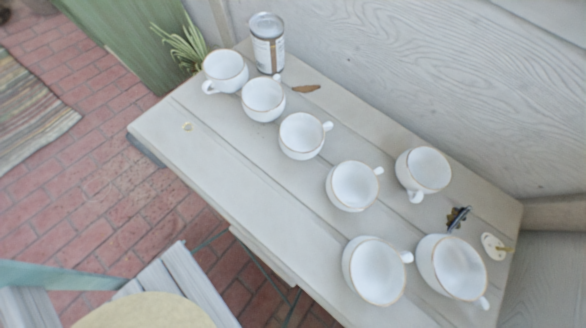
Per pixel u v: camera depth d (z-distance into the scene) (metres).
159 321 0.321
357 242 0.290
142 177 0.852
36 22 1.134
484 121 0.379
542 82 0.286
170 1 0.781
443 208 0.374
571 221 0.383
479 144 0.419
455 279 0.313
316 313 0.719
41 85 0.972
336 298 0.305
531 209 0.423
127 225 0.778
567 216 0.381
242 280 0.741
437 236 0.307
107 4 0.647
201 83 0.438
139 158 0.882
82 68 1.042
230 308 0.704
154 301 0.334
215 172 0.365
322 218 0.350
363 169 0.353
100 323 0.316
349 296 0.308
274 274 0.757
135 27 0.745
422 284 0.322
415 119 0.484
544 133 0.329
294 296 0.733
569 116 0.293
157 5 0.755
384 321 0.299
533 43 0.265
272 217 0.343
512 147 0.379
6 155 0.833
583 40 0.232
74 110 0.934
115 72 1.047
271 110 0.358
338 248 0.333
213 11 0.707
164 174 0.865
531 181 0.402
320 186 0.371
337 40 0.470
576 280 0.350
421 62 0.378
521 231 0.485
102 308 0.326
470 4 0.278
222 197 0.349
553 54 0.260
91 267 0.717
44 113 0.919
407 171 0.337
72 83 1.001
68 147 0.875
